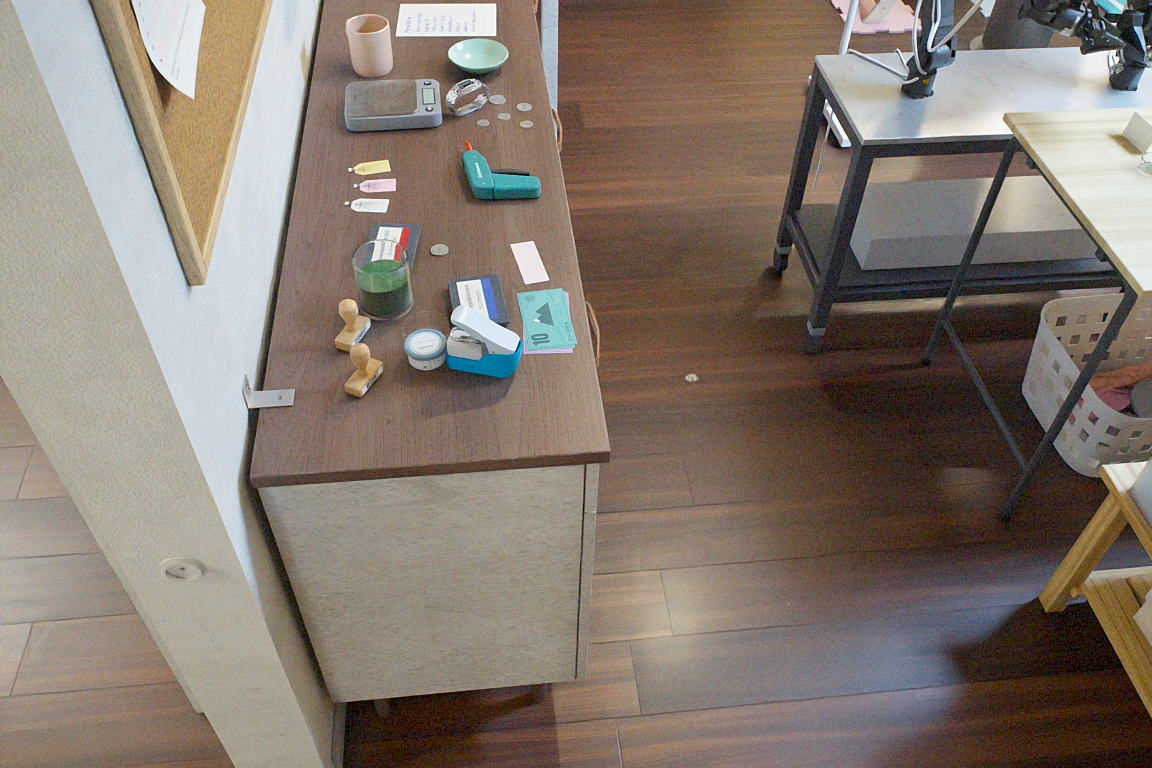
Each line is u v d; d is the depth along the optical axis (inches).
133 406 38.96
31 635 76.48
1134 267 67.20
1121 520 71.08
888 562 83.37
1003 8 140.08
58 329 35.70
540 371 53.19
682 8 156.00
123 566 46.55
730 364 99.69
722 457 91.03
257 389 53.24
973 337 103.49
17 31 27.74
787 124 132.34
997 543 85.04
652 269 110.02
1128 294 67.84
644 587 81.00
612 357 99.95
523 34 80.35
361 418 50.47
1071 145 77.92
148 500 43.25
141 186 36.76
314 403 51.11
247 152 54.41
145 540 45.30
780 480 89.30
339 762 68.73
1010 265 98.39
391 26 80.73
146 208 37.16
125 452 40.84
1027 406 96.64
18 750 70.13
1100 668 76.94
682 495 87.80
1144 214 71.60
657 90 137.78
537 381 52.66
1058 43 150.90
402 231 60.52
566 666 66.31
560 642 63.83
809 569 82.66
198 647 52.55
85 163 31.59
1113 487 69.95
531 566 56.97
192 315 42.18
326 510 50.95
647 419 94.11
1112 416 83.73
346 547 53.52
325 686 67.70
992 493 88.89
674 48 146.58
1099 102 87.88
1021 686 75.69
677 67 142.55
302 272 58.49
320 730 64.90
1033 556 84.19
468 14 82.54
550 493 52.10
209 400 43.94
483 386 52.29
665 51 145.85
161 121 38.27
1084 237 97.29
